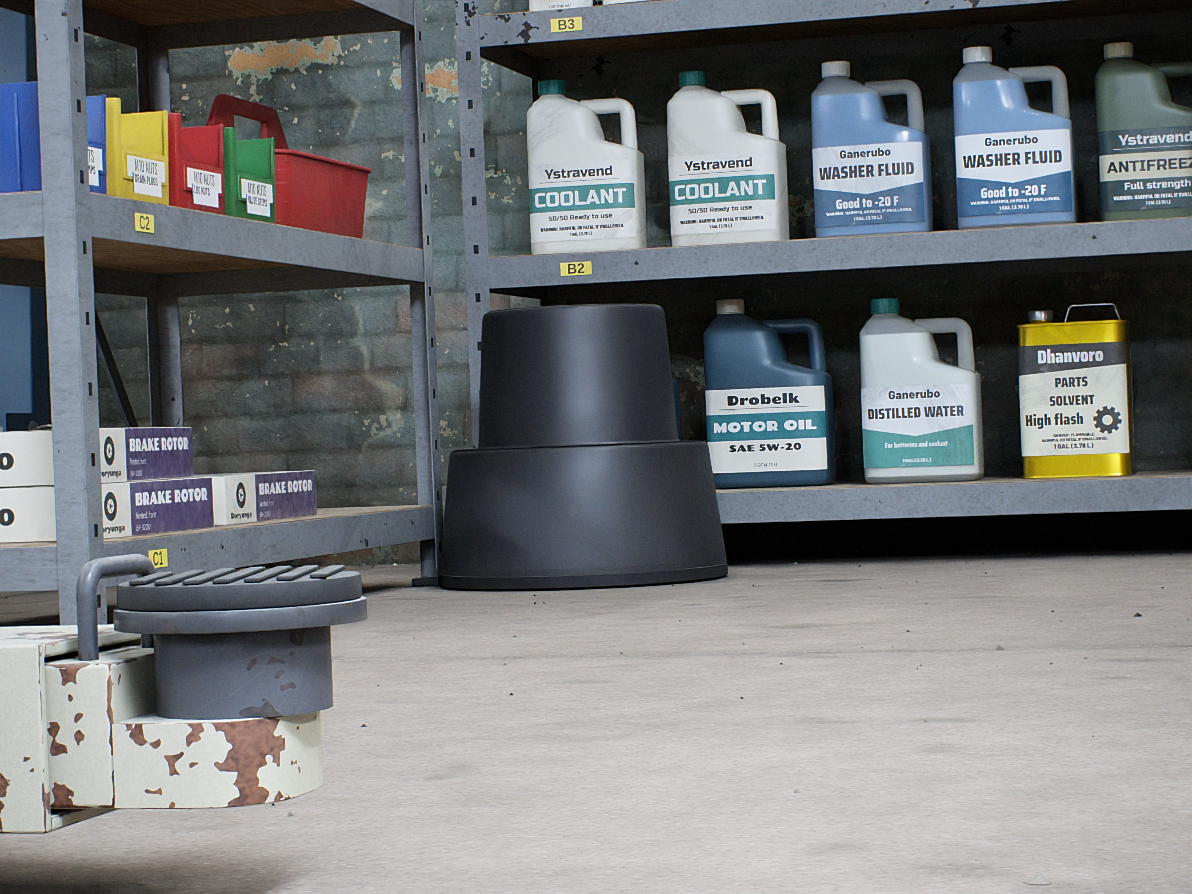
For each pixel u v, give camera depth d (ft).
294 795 4.164
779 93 15.116
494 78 15.553
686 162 14.125
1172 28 14.500
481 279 14.001
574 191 14.224
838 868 4.309
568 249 14.240
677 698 7.161
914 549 14.976
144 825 5.124
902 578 12.267
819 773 5.498
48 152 9.532
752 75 15.169
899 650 8.400
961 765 5.535
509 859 4.536
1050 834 4.572
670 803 5.142
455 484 12.811
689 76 14.225
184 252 12.242
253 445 15.968
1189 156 13.599
